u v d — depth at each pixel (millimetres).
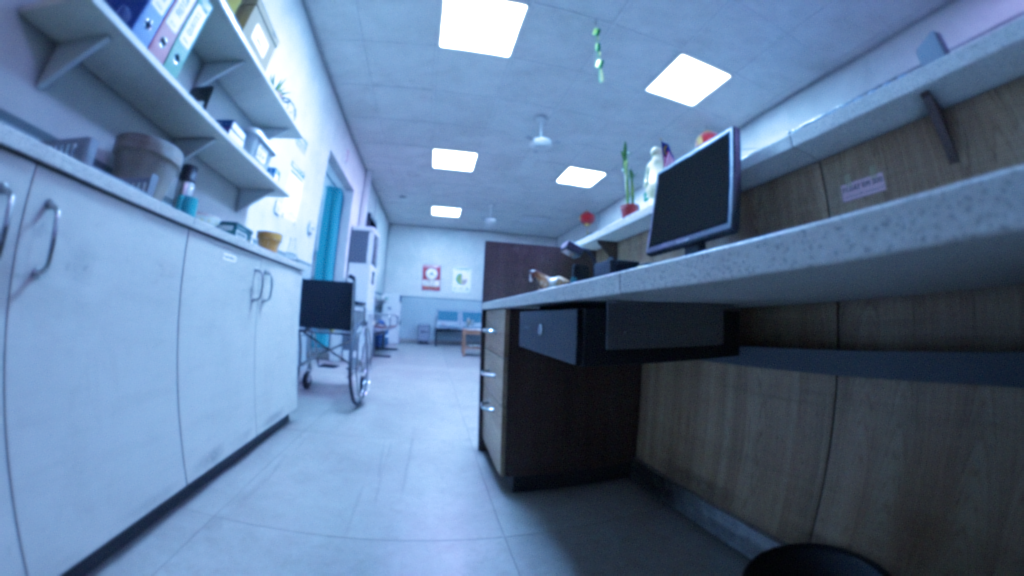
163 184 714
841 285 286
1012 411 205
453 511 989
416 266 7724
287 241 2268
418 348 6369
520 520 957
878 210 138
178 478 610
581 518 967
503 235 8325
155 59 542
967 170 299
